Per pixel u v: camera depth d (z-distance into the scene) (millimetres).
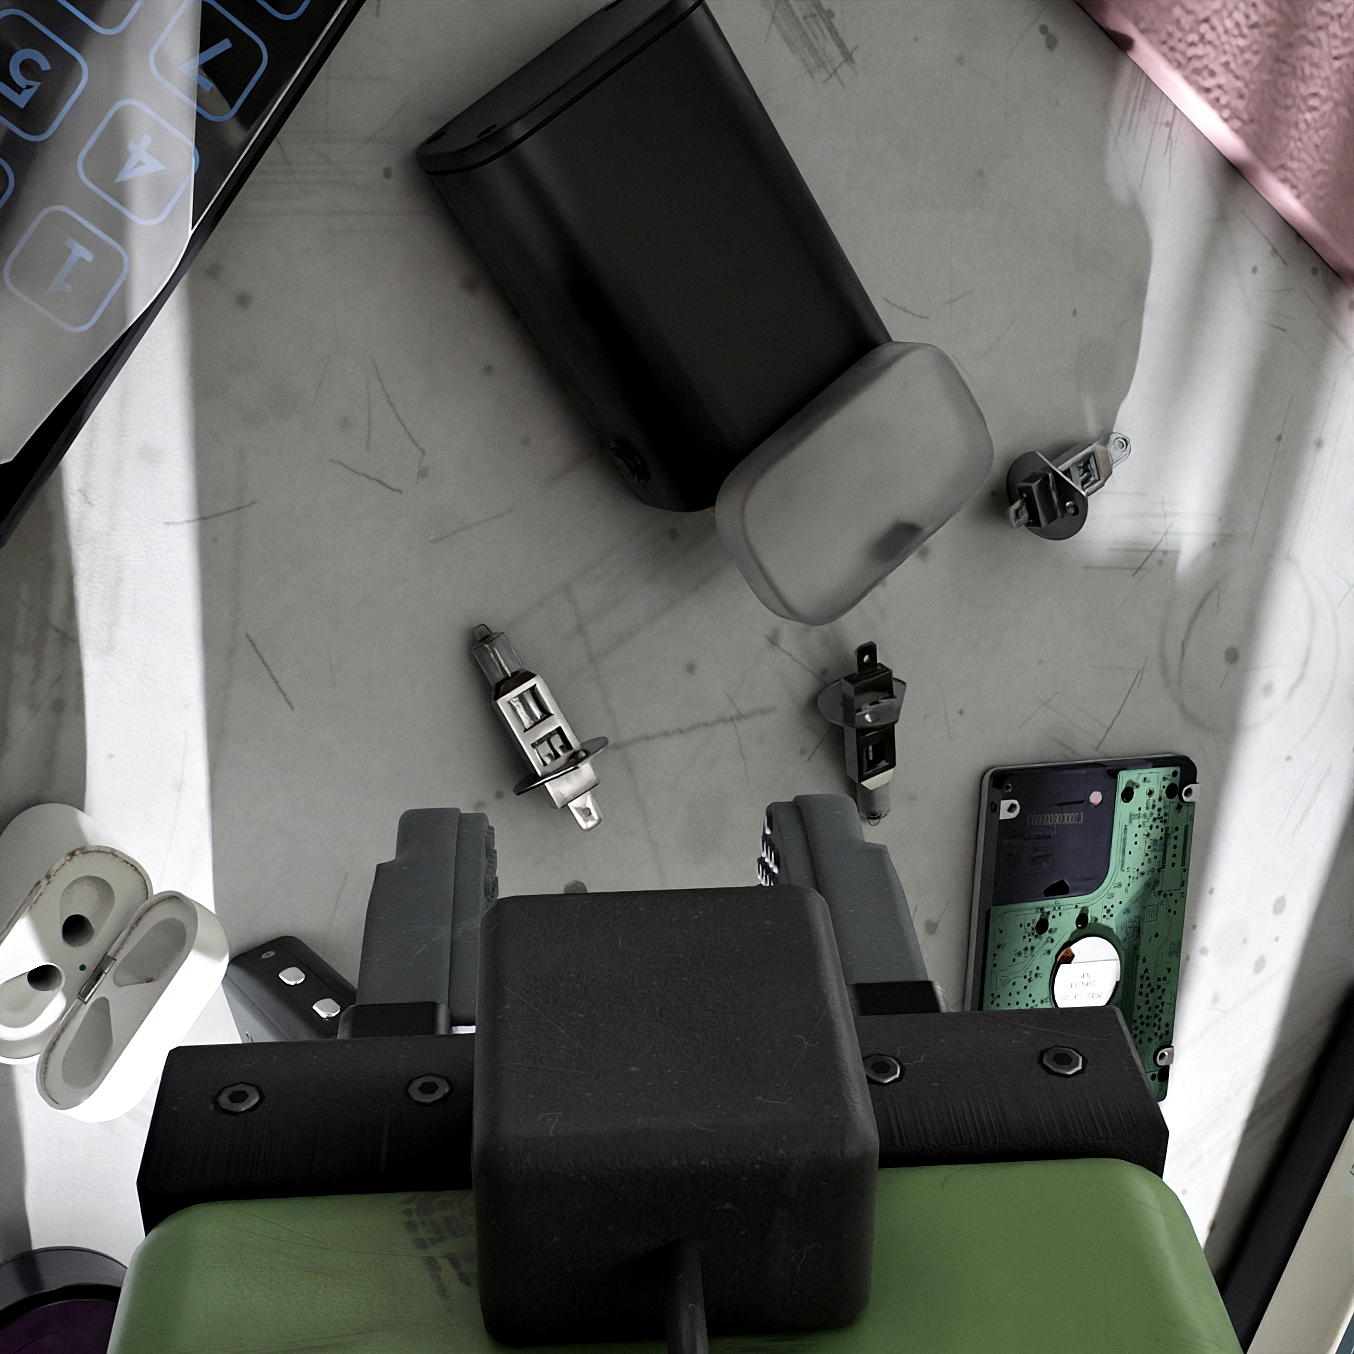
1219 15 520
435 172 419
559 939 177
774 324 435
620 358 422
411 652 449
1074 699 548
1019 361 519
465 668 457
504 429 451
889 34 483
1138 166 528
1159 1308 168
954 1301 169
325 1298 169
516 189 404
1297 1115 622
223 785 433
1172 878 566
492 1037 166
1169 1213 179
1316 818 603
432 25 427
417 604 448
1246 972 600
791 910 181
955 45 493
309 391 428
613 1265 160
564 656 469
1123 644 554
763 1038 166
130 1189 438
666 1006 169
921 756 525
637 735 482
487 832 250
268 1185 183
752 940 177
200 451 418
